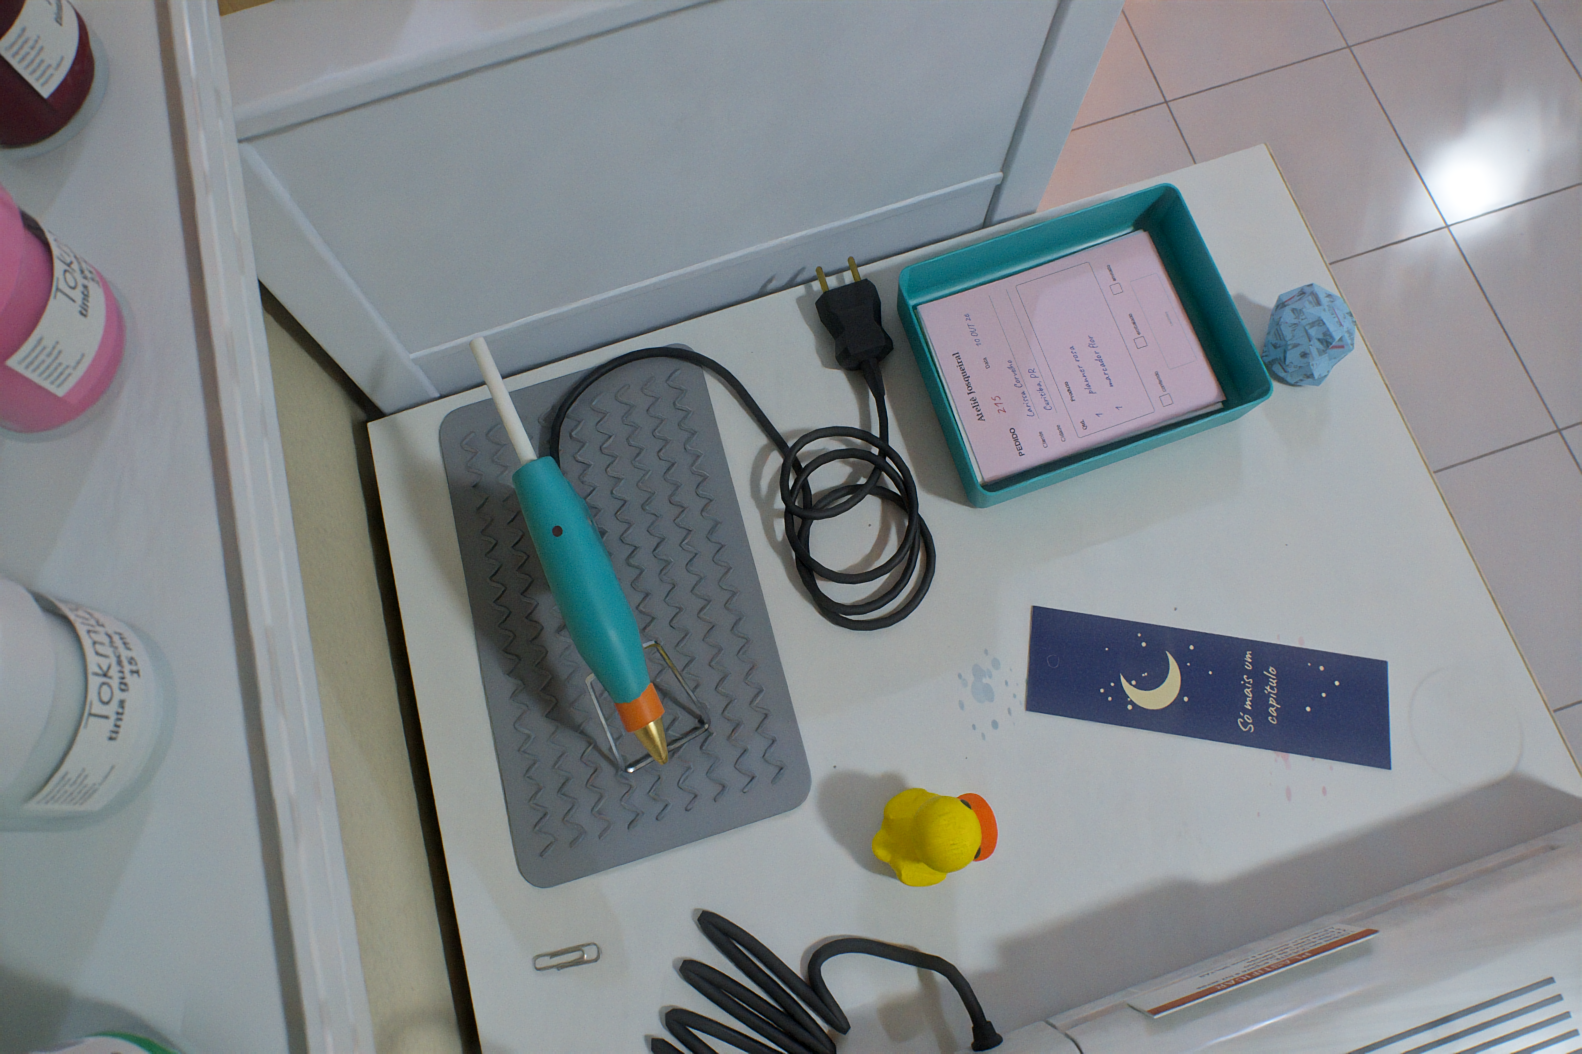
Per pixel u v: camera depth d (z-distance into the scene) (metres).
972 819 0.400
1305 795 0.450
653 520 0.491
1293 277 0.521
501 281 0.474
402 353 0.497
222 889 0.154
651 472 0.498
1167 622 0.473
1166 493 0.491
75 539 0.170
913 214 0.539
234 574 0.168
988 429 0.494
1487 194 1.380
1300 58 1.450
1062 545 0.485
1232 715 0.460
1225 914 0.437
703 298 0.550
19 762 0.127
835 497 0.486
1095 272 0.517
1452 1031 0.360
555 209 0.437
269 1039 0.148
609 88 0.381
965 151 0.498
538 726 0.465
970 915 0.440
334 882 0.155
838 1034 0.428
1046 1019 0.428
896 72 0.426
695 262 0.514
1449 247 1.359
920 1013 0.430
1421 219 1.372
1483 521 1.253
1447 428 1.288
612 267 0.493
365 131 0.361
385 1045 0.373
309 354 0.497
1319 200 1.385
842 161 0.473
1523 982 0.363
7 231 0.147
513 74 0.359
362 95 0.337
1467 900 0.383
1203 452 0.496
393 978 0.397
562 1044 0.430
